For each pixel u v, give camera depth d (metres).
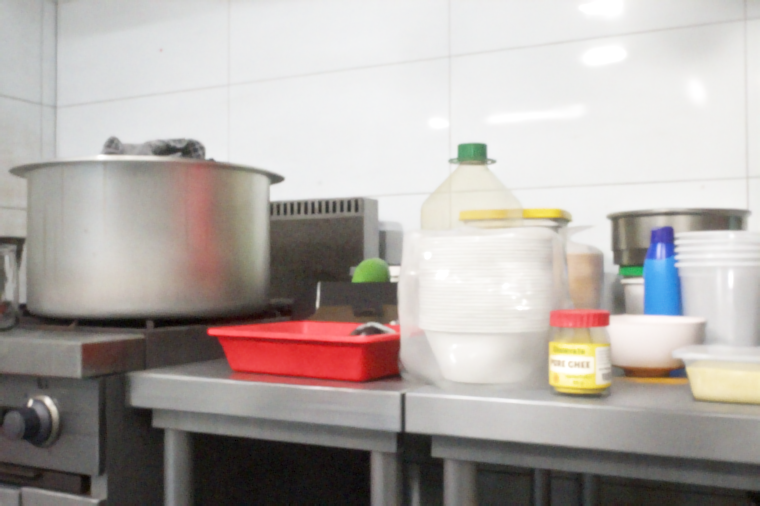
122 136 2.230
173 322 1.306
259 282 1.324
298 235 1.774
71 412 1.066
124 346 1.089
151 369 1.096
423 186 1.830
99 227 1.184
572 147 1.684
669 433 0.766
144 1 2.202
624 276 1.333
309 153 1.964
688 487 1.574
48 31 2.323
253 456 1.347
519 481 1.724
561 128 1.694
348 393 0.918
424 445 1.821
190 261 1.212
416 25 1.844
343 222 1.725
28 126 2.260
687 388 0.903
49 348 1.044
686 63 1.587
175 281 1.201
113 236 1.183
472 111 1.782
